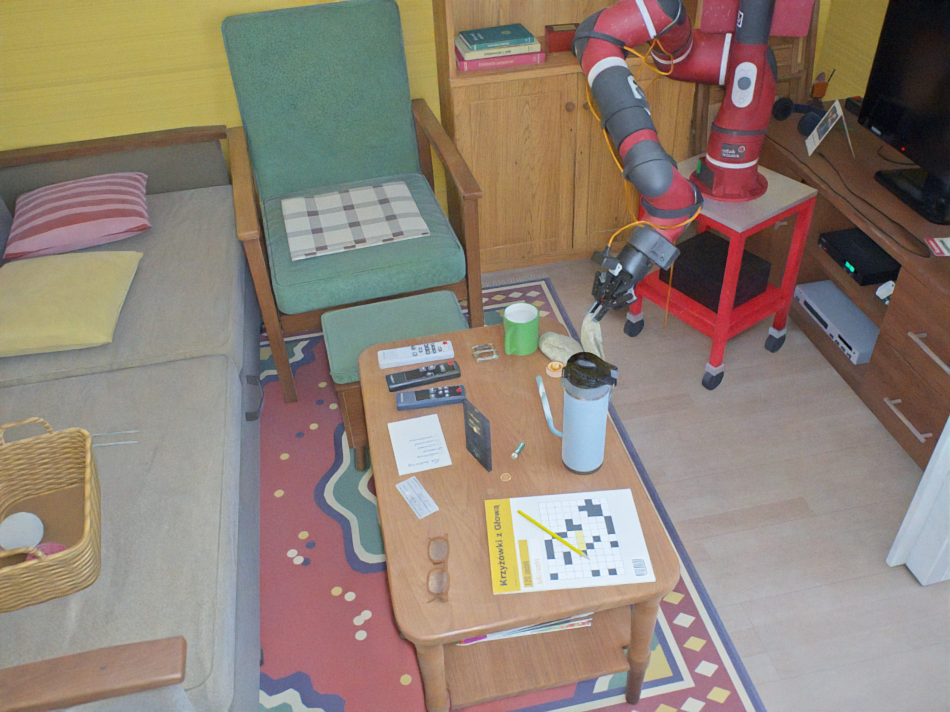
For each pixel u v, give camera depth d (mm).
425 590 1389
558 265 2998
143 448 1731
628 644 1612
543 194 2783
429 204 2501
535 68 2509
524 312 1876
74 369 1985
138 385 1900
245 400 2109
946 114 2102
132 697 1175
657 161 1616
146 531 1552
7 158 2535
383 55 2556
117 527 1560
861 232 2449
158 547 1523
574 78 2550
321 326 2360
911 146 2249
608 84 1712
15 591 1384
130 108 2625
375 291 2285
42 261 2114
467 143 2612
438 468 1607
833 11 2875
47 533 1549
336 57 2518
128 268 2156
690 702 1689
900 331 2074
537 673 1573
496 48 2512
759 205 2158
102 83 2562
